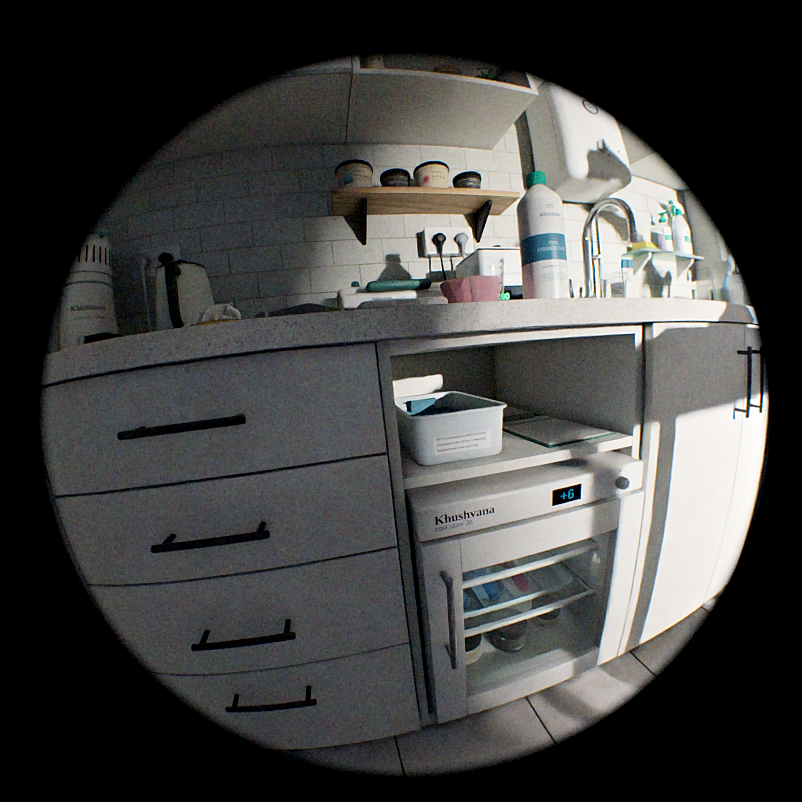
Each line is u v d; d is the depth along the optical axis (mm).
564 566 736
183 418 383
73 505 364
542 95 812
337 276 923
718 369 561
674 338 521
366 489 447
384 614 487
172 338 347
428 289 823
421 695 560
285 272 892
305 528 438
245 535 388
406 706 533
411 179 917
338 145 858
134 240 785
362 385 422
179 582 414
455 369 1037
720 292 929
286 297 904
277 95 610
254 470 411
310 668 478
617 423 592
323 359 407
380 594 479
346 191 767
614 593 562
